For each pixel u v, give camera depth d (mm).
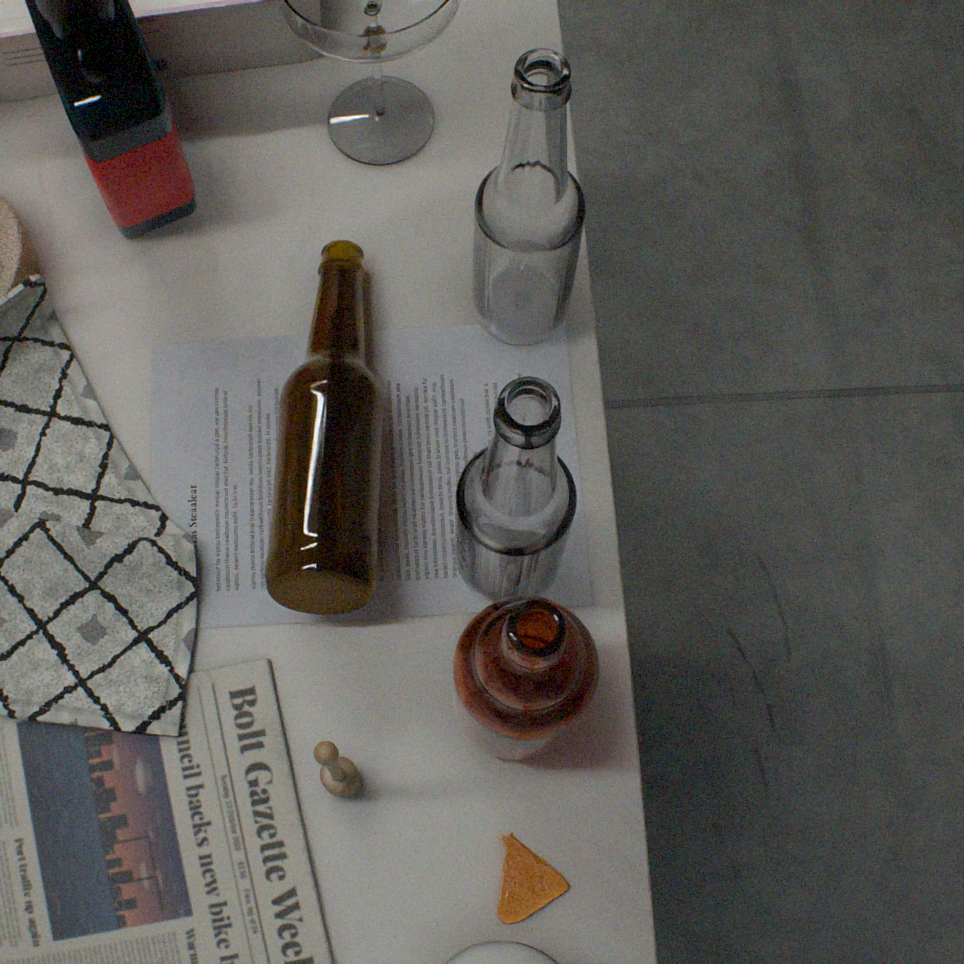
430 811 757
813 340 1657
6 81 869
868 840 1476
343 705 774
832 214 1713
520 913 737
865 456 1613
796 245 1697
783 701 1522
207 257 857
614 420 1619
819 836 1476
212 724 762
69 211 866
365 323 845
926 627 1551
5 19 829
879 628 1550
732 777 1495
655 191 1715
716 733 1509
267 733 762
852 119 1759
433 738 770
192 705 765
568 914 741
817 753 1505
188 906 731
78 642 776
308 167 879
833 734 1511
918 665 1537
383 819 755
